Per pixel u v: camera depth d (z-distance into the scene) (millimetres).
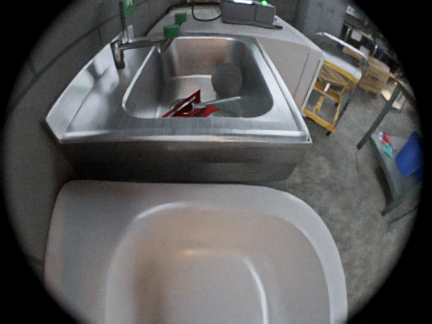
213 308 255
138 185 233
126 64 332
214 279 286
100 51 291
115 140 220
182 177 298
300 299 207
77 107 252
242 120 245
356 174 1261
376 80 1933
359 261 848
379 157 1125
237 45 447
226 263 300
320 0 2122
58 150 224
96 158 248
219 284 281
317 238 199
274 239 257
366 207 1084
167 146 232
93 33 260
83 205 209
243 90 444
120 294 179
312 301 180
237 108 452
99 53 288
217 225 258
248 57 403
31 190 158
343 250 913
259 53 386
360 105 1900
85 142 218
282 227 229
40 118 174
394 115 1966
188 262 298
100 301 141
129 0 263
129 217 208
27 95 138
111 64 345
